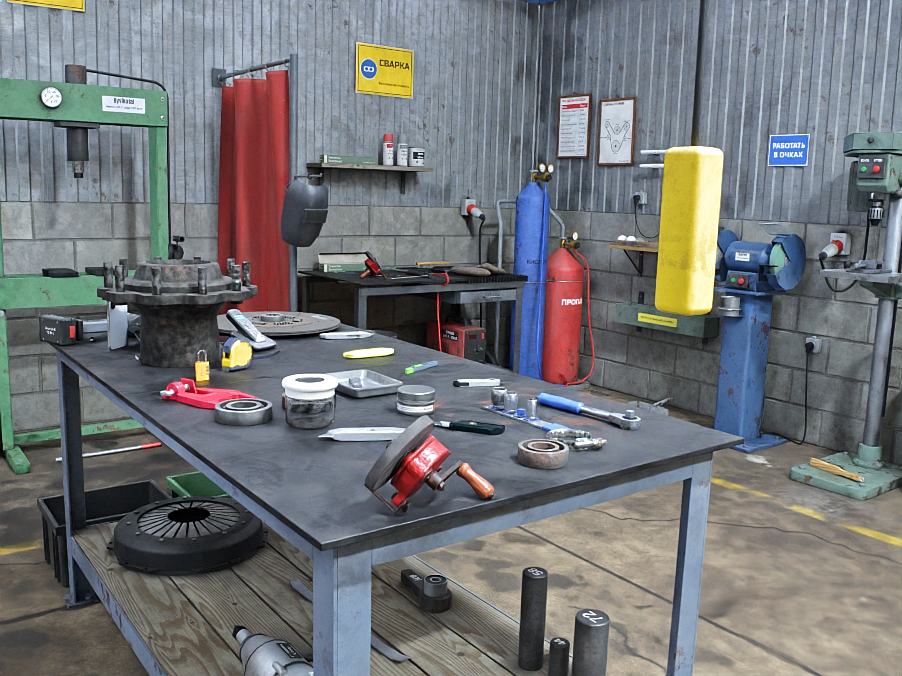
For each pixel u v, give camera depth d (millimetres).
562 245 5630
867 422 4015
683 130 5081
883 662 2370
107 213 4447
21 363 4301
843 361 4359
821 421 4489
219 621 2064
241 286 2152
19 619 2470
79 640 2371
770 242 4655
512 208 6110
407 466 1133
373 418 1650
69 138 3890
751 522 3417
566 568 2951
